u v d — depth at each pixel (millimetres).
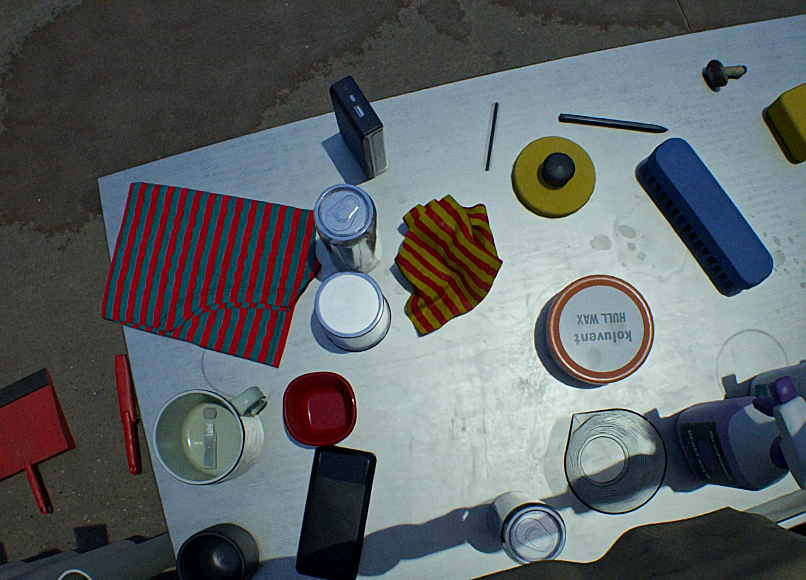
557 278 964
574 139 995
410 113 1001
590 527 912
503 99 1004
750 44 1021
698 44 1020
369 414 936
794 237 972
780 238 972
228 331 948
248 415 875
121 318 949
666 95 1006
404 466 925
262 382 943
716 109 1003
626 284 909
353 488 894
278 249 961
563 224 975
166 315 947
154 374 944
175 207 971
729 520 412
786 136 979
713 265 954
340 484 895
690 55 1017
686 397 938
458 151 992
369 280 859
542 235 973
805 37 1024
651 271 965
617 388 940
